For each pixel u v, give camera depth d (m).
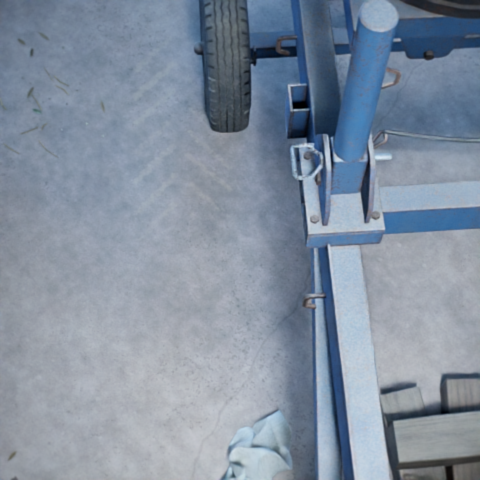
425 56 3.233
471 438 2.821
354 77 1.699
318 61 2.297
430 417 2.840
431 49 3.229
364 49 1.619
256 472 2.909
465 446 2.811
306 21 2.339
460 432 2.826
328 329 2.156
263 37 3.214
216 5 2.982
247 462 2.949
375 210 2.077
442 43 3.204
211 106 3.077
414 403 2.957
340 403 2.036
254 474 2.917
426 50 3.232
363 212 2.066
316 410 2.225
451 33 2.676
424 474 2.877
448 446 2.810
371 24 1.569
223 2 2.985
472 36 3.243
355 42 1.632
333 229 2.057
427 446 2.808
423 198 2.171
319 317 2.259
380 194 2.171
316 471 2.229
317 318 2.259
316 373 2.237
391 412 2.944
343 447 2.032
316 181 2.043
